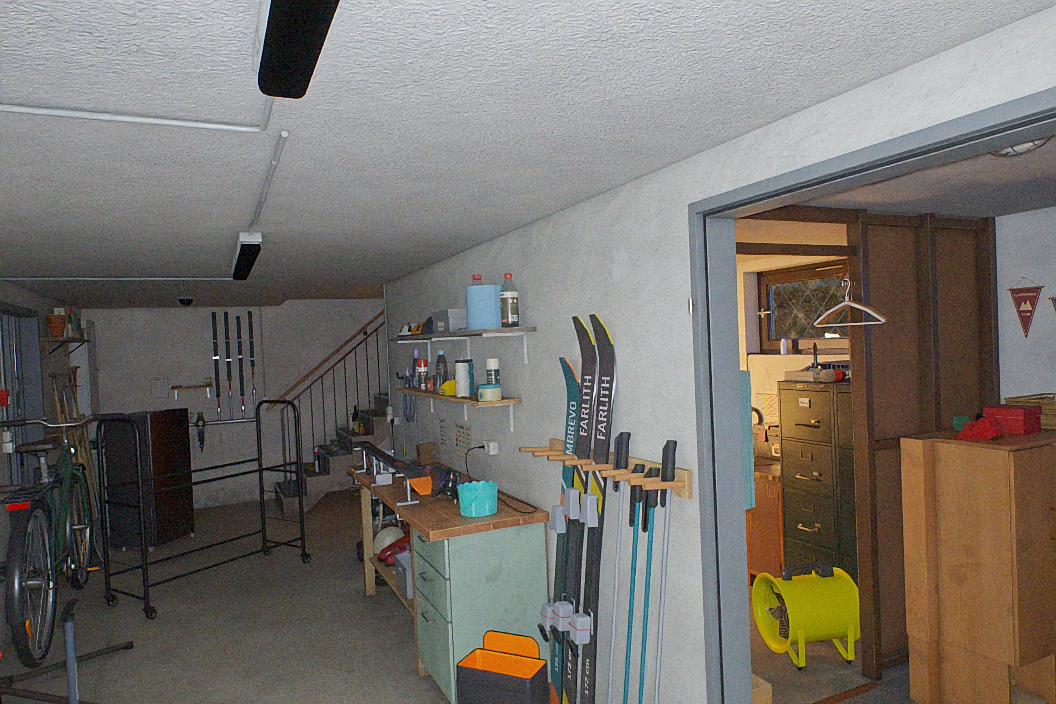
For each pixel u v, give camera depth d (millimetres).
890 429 3291
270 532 6263
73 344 6249
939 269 3446
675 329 2192
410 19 1132
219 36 1163
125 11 1066
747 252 2842
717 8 1141
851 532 3649
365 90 1433
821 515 3825
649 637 2413
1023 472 2639
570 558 2668
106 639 4012
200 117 1551
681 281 2152
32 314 4952
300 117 1580
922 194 2834
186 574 4488
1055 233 3283
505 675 2371
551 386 3010
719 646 2105
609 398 2532
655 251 2268
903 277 3329
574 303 2784
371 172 2096
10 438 4145
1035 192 2900
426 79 1389
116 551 5861
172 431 6009
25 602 4698
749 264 5136
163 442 5903
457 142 1827
